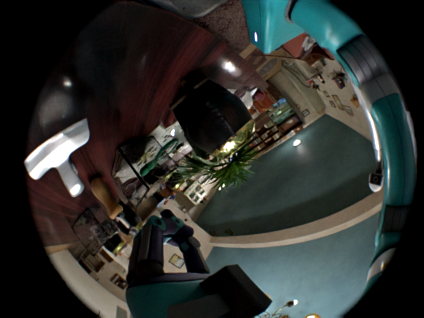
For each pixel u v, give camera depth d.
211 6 0.167
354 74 0.069
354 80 0.079
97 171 0.111
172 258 1.822
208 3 0.147
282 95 3.572
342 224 0.748
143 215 1.945
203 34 0.069
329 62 0.922
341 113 1.855
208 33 0.071
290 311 0.376
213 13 0.327
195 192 5.179
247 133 0.135
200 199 5.170
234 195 4.260
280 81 3.539
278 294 0.693
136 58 0.052
